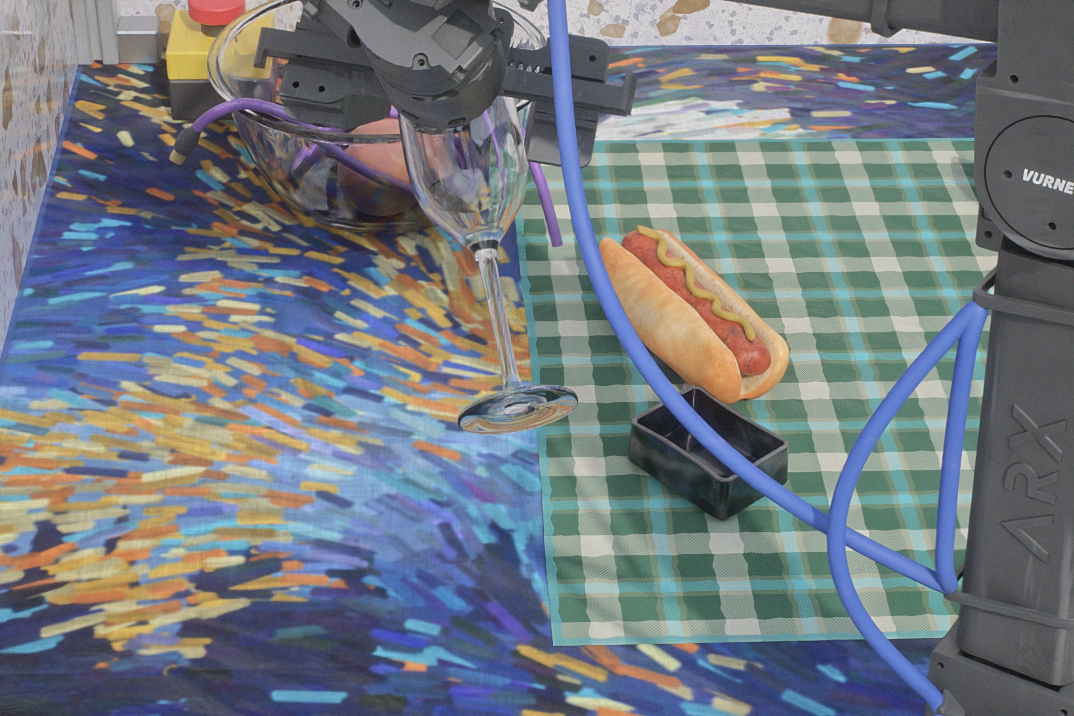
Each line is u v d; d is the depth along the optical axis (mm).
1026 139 697
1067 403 758
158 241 1374
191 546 1128
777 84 1568
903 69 1591
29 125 1370
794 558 1129
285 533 1139
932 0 710
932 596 1107
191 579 1107
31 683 1042
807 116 1529
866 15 728
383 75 888
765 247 1382
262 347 1279
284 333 1292
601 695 1043
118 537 1133
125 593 1097
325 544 1132
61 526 1140
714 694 1045
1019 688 828
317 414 1226
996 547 808
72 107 1517
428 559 1124
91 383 1246
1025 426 772
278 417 1223
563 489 1173
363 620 1084
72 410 1224
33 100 1386
